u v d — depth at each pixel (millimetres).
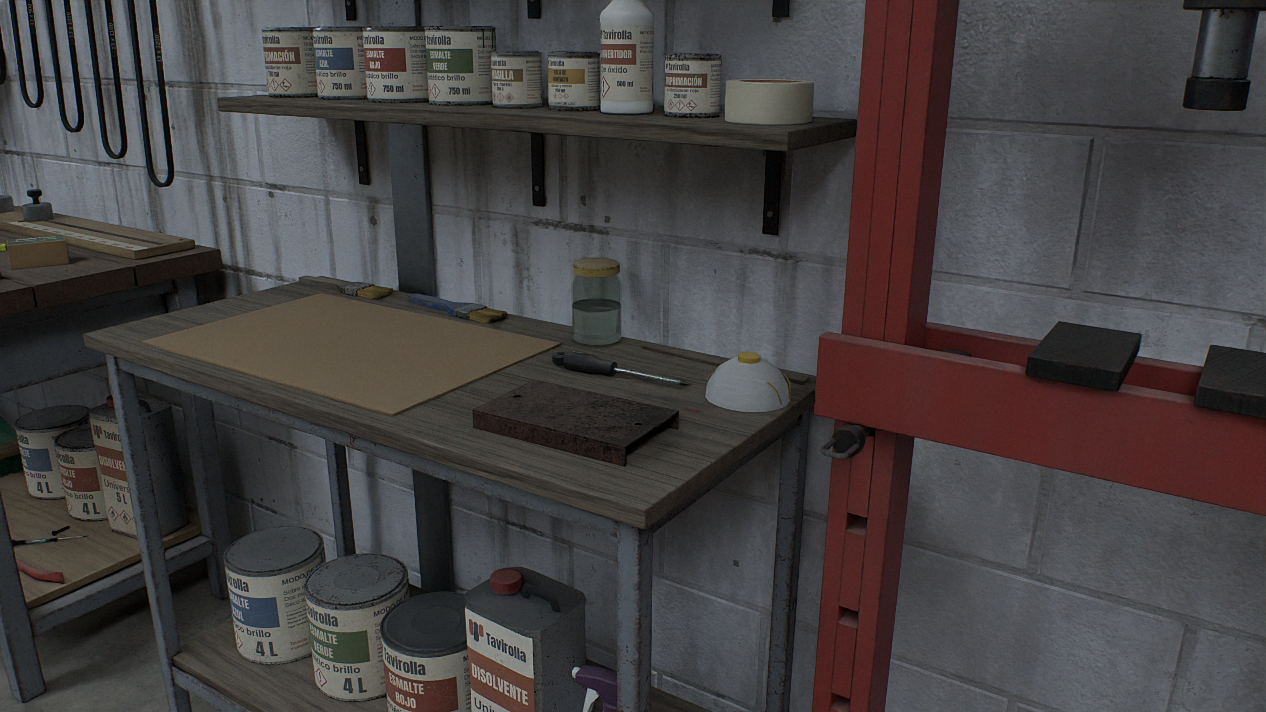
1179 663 1247
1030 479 1291
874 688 1136
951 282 1286
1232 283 1100
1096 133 1142
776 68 1341
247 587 1701
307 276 1896
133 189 2326
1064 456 903
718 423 1221
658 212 1510
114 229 2210
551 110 1407
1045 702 1362
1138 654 1271
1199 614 1214
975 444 948
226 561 1729
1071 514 1273
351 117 1519
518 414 1180
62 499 2426
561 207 1615
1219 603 1197
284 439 2243
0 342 1855
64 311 1900
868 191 967
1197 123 1079
